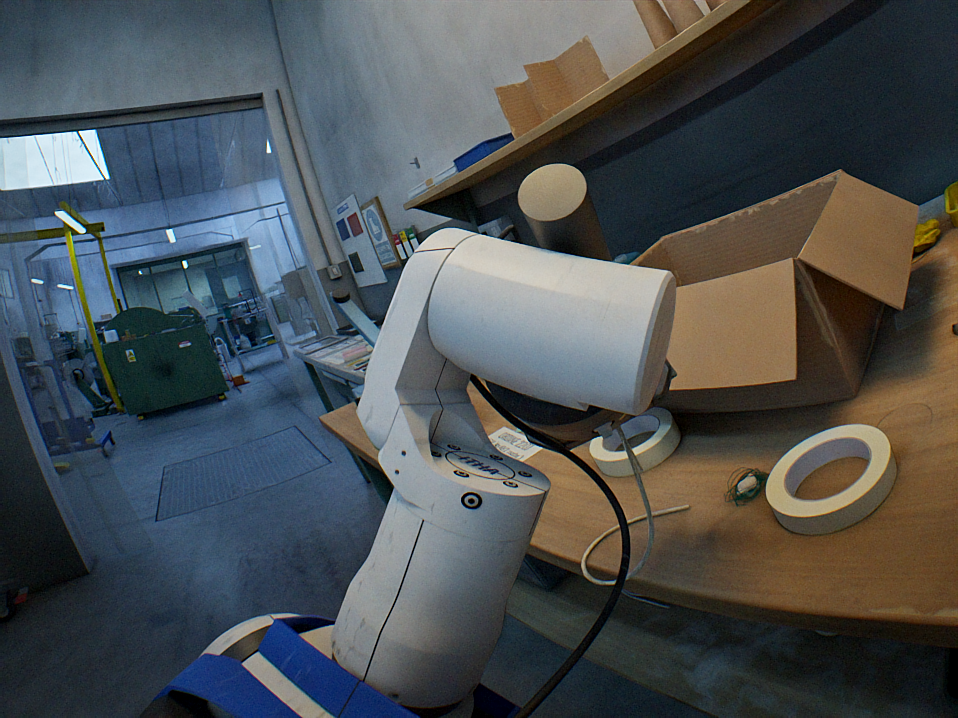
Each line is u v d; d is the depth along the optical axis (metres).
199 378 3.768
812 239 0.404
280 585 0.716
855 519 0.154
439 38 1.622
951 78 0.606
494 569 0.097
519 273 0.179
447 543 0.101
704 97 0.954
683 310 0.441
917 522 0.118
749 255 0.645
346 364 1.392
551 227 0.202
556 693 0.289
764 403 0.380
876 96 0.704
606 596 0.502
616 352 0.141
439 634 0.069
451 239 0.206
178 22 2.631
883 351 0.350
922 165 0.635
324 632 0.073
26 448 0.694
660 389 0.263
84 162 6.310
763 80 0.862
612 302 0.156
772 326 0.343
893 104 0.681
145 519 1.015
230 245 8.934
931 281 0.407
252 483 1.650
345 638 0.064
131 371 3.251
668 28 0.884
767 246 0.623
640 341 0.141
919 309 0.374
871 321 0.396
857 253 0.379
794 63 0.817
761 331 0.348
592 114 1.030
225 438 2.479
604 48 1.137
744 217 0.654
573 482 0.388
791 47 0.821
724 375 0.343
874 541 0.125
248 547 0.953
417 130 1.762
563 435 0.198
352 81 2.168
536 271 0.179
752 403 0.391
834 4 0.760
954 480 0.130
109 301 9.128
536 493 0.125
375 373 0.160
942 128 0.613
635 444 0.429
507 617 0.584
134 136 6.903
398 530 0.107
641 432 0.451
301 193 2.585
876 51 0.705
